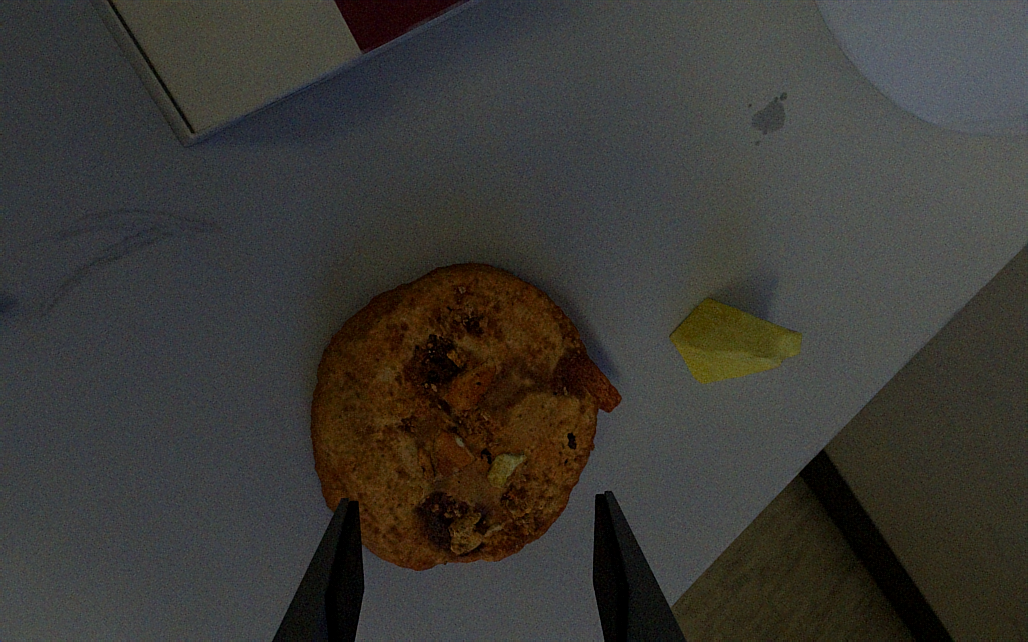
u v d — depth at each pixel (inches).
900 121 11.64
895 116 11.59
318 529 9.33
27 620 8.38
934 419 34.79
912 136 11.75
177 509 8.75
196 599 8.95
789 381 11.56
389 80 8.96
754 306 11.17
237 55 7.10
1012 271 25.68
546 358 9.54
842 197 11.46
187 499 8.77
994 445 32.93
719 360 10.51
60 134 7.92
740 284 11.03
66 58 7.86
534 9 9.46
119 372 8.36
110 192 8.12
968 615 46.47
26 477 8.20
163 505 8.69
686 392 10.95
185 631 8.95
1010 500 34.92
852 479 45.21
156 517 8.68
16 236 7.90
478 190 9.50
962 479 36.56
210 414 8.74
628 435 10.70
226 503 8.92
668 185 10.42
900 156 11.72
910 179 11.85
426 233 9.33
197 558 8.89
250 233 8.64
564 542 10.55
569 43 9.67
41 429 8.19
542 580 10.51
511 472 9.41
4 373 8.01
